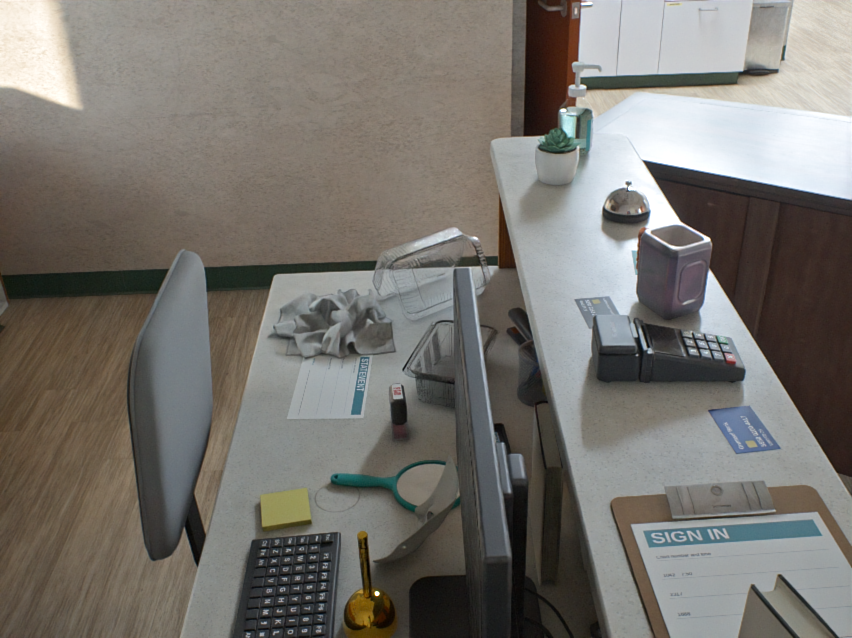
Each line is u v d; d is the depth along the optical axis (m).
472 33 3.168
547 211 1.658
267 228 3.531
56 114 3.281
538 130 3.840
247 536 1.405
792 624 0.577
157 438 1.399
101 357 3.252
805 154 2.229
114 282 3.634
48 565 2.383
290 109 3.292
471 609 1.025
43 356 3.270
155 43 3.160
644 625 0.848
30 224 3.500
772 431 1.090
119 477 2.681
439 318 1.953
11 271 3.602
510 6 3.124
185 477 1.593
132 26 3.129
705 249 1.273
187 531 1.733
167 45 3.165
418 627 1.226
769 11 5.788
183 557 2.394
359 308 1.936
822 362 2.219
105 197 3.450
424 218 3.525
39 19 3.109
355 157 3.391
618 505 0.984
